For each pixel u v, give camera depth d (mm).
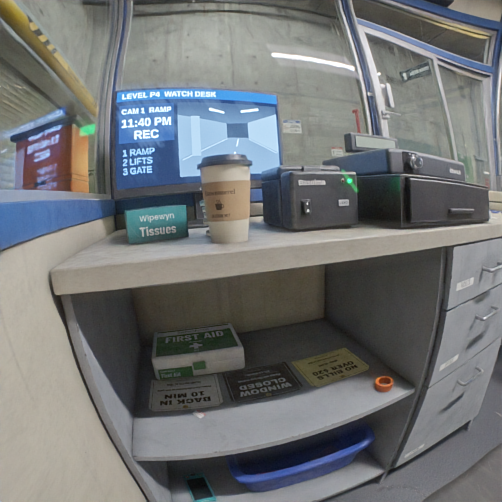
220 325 985
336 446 879
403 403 670
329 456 683
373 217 597
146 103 684
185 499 654
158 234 564
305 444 921
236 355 824
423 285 617
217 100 767
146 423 590
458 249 537
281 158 883
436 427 684
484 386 741
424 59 5592
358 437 792
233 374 811
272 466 821
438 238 507
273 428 578
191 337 902
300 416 610
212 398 701
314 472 708
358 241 458
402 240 482
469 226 539
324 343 952
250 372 817
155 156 722
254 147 837
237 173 447
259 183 863
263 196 691
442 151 6100
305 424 580
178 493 679
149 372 825
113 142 668
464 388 684
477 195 557
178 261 396
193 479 748
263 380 773
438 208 518
